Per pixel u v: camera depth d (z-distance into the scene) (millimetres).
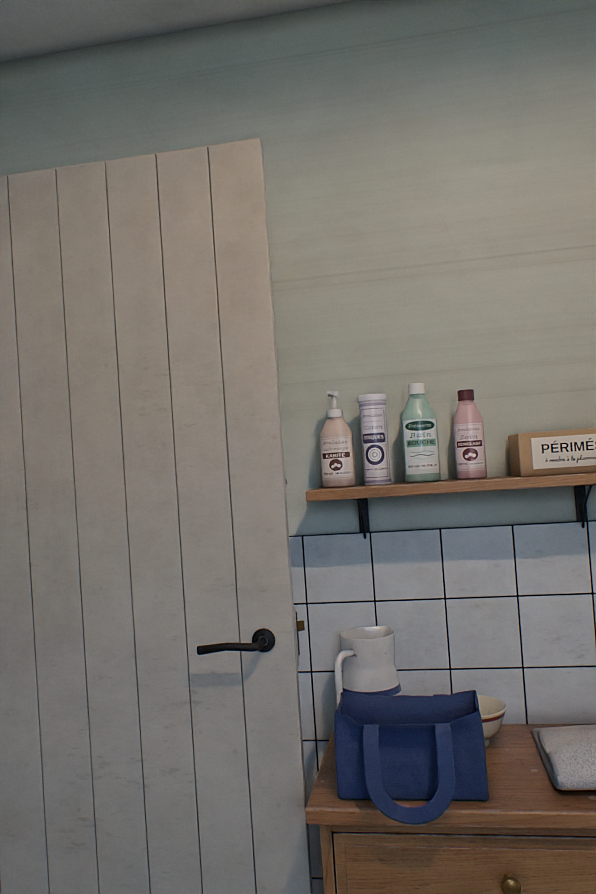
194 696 1484
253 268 1473
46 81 1787
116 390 1520
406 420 1521
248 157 1478
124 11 1643
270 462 1463
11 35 1703
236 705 1469
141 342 1512
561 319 1576
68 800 1528
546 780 1292
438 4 1629
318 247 1668
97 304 1530
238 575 1471
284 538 1456
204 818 1477
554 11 1586
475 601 1592
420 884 1230
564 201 1578
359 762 1271
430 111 1629
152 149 1739
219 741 1474
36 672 1546
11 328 1562
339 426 1547
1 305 1567
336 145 1664
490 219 1604
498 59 1605
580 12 1577
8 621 1555
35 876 1538
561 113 1581
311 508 1664
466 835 1221
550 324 1580
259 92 1696
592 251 1567
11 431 1559
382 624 1626
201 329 1490
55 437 1542
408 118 1637
